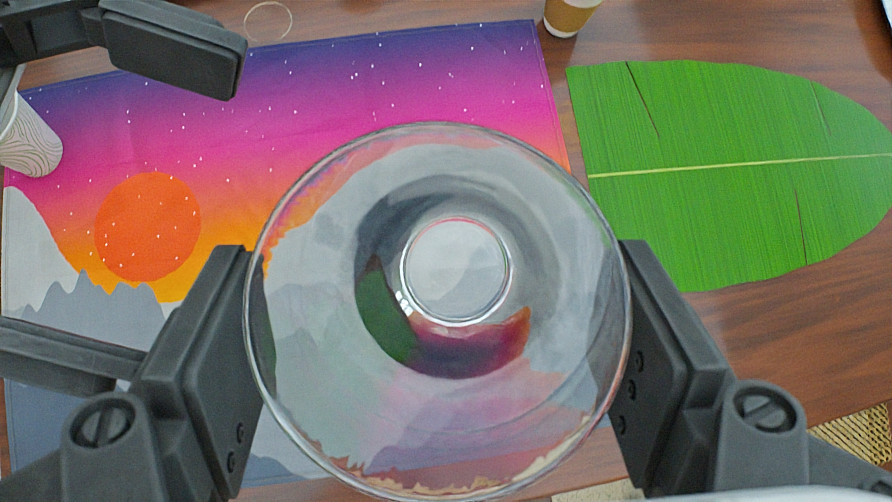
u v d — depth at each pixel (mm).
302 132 592
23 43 137
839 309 599
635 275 101
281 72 606
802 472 64
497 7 647
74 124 575
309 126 594
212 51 143
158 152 575
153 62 153
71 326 528
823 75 670
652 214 604
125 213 558
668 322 87
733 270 597
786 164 633
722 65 656
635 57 647
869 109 666
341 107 602
